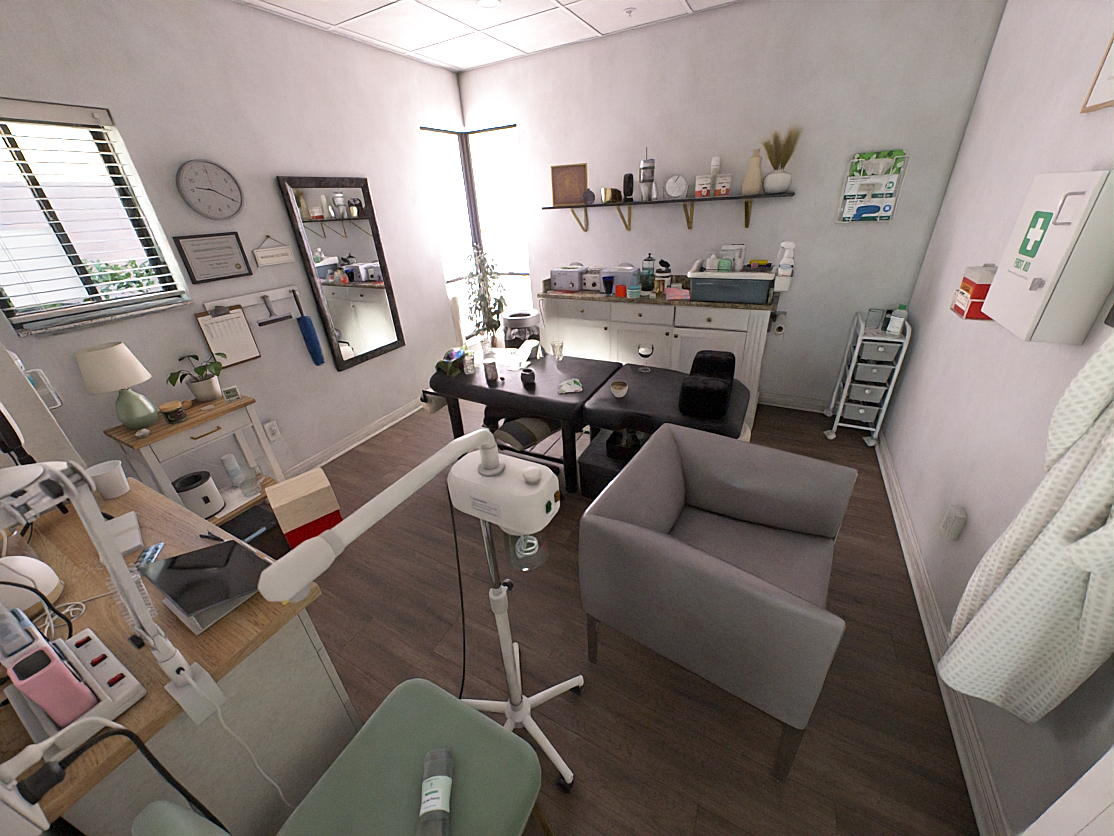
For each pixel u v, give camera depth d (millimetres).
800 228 2788
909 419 2287
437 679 1548
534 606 1804
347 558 2118
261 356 2477
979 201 1911
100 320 1852
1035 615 873
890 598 1740
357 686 1542
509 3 2315
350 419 3087
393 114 2987
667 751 1307
